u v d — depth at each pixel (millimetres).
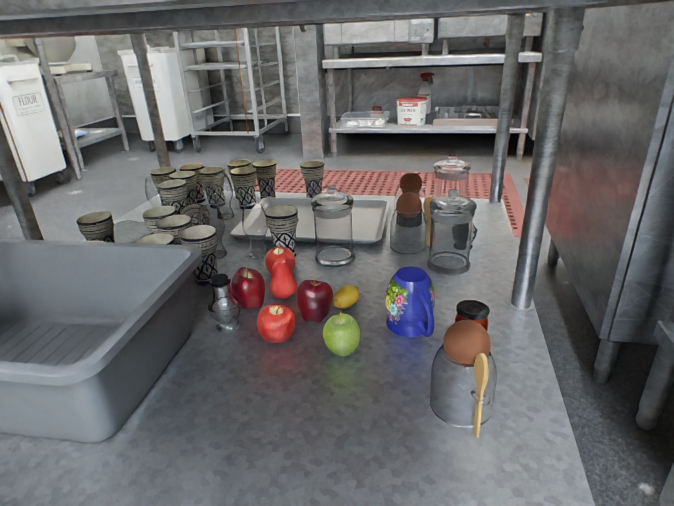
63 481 655
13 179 1148
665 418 1008
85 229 1206
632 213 883
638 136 872
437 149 3226
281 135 3891
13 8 175
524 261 942
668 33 778
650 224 879
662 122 804
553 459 651
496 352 866
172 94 3298
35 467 678
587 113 1189
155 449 698
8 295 1027
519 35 1328
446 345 684
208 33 3727
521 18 1309
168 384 827
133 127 4250
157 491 634
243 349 908
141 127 3404
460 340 666
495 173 1521
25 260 993
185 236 1130
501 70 3380
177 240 1168
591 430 988
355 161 3037
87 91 3915
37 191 2750
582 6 726
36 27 916
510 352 864
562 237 1354
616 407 1043
